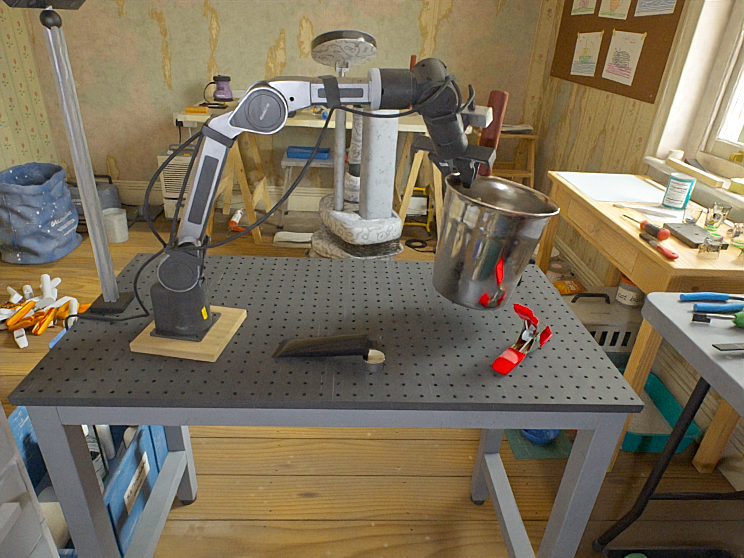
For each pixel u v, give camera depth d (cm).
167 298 80.8
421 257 310.2
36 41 315.9
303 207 371.1
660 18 209.2
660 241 142.4
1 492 80.3
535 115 347.2
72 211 295.9
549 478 161.7
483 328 93.2
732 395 86.1
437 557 135.7
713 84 192.5
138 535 113.5
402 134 351.1
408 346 86.8
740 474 159.1
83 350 81.2
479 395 76.2
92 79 327.3
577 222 186.1
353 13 315.1
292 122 273.7
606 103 252.2
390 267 114.5
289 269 111.0
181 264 76.0
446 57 328.9
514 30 322.9
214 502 147.5
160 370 78.1
